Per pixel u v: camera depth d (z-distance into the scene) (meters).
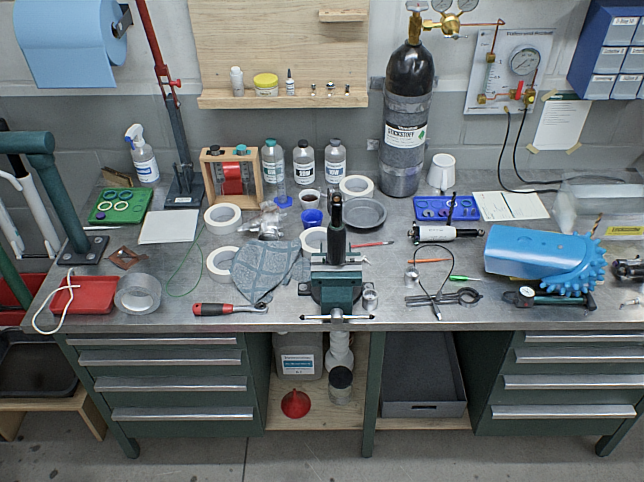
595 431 1.837
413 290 1.424
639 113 1.689
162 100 1.659
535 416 1.696
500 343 1.563
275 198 1.723
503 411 1.700
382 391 1.876
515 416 1.696
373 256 1.523
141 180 1.766
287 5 1.420
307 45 1.496
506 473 1.941
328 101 1.514
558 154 1.797
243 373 1.586
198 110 1.683
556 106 1.669
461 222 1.629
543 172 1.818
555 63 1.574
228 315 1.368
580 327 1.355
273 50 1.506
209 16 1.440
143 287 1.305
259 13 1.435
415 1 1.366
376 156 1.804
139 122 1.714
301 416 1.934
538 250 1.345
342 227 1.177
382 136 1.618
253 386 1.638
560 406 1.710
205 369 1.572
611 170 1.822
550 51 1.548
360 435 2.056
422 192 1.743
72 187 1.897
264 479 1.935
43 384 1.898
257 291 1.399
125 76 1.604
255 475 1.947
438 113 1.690
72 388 1.816
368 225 1.570
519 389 1.647
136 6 1.461
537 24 1.494
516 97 1.587
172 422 1.795
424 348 2.142
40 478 1.948
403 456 1.993
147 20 1.367
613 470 1.944
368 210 1.661
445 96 1.648
